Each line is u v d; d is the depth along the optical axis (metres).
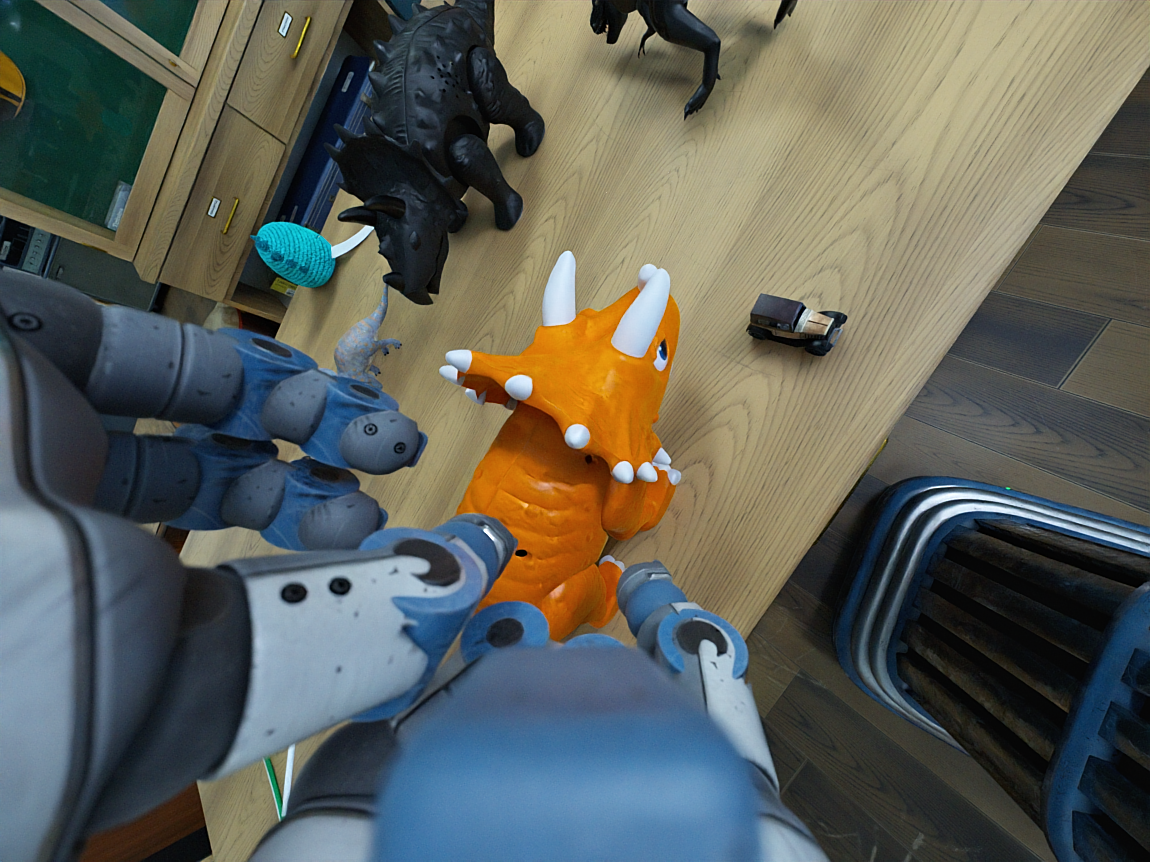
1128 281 0.752
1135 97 0.786
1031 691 0.417
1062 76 0.216
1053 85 0.217
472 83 0.353
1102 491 0.726
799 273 0.268
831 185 0.267
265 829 0.474
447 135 0.362
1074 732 0.329
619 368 0.188
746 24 0.318
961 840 0.746
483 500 0.201
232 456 0.105
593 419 0.170
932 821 0.769
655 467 0.281
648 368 0.195
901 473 0.876
